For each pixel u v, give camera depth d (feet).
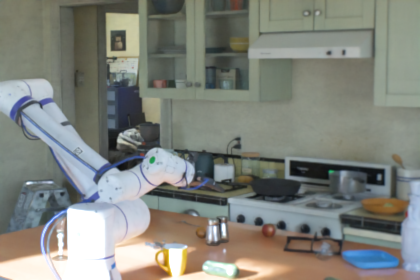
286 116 14.372
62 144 8.682
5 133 18.050
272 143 14.621
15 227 17.606
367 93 13.263
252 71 13.492
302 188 13.855
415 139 12.758
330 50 12.033
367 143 13.332
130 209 8.978
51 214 19.065
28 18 18.377
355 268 9.381
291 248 10.388
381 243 11.150
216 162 15.486
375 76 11.980
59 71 18.416
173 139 16.252
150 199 14.101
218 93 14.019
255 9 13.356
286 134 14.401
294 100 14.235
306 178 13.826
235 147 15.002
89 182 9.153
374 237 11.140
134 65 34.135
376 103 12.002
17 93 9.133
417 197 9.163
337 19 12.338
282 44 12.714
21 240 11.032
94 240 8.403
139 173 8.762
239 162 15.110
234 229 11.563
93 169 8.611
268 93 13.663
